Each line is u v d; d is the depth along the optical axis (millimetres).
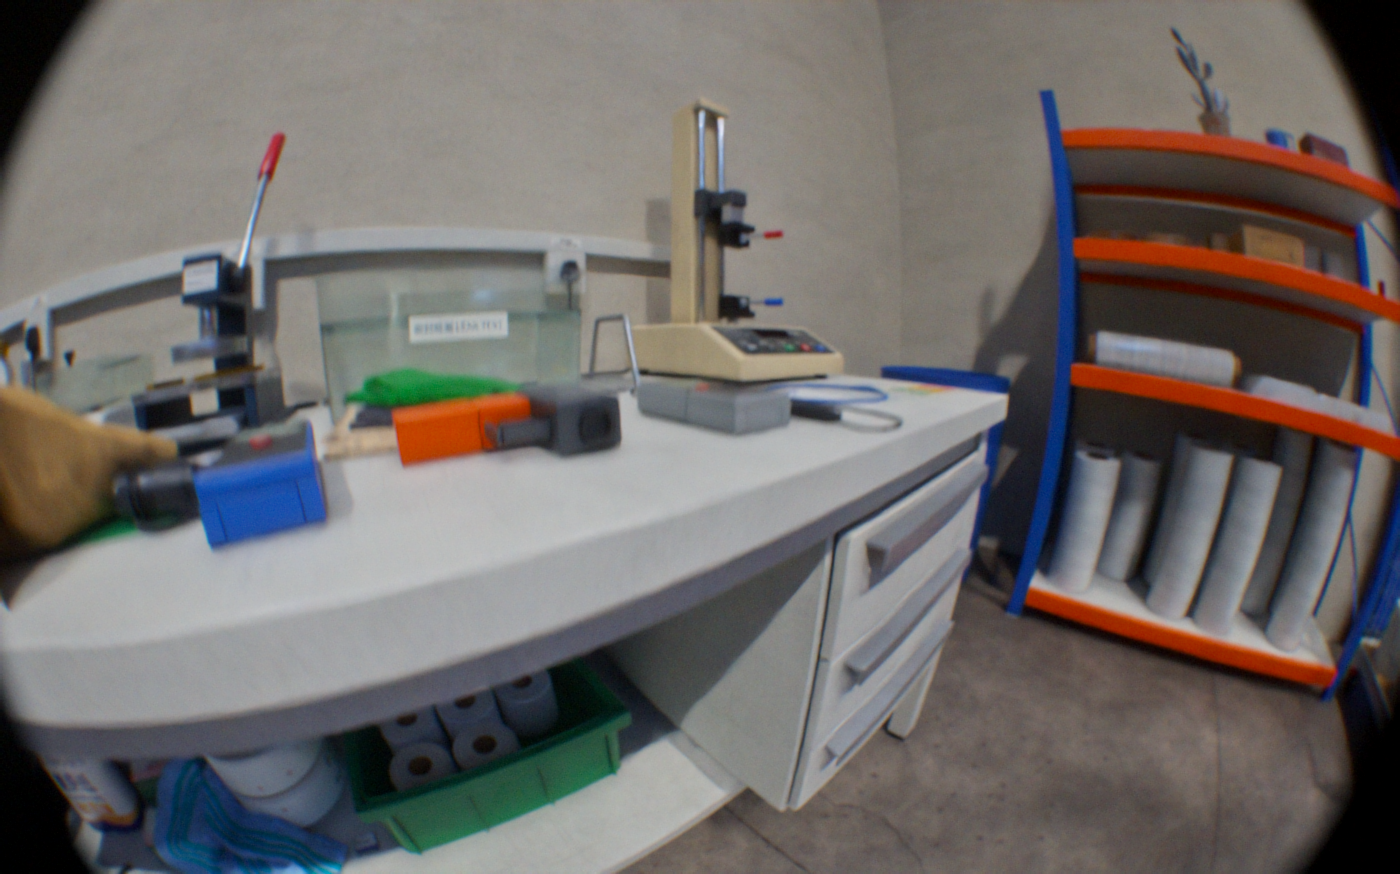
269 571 119
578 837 483
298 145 481
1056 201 949
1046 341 1440
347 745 419
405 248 658
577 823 508
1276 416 496
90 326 241
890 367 1694
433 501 207
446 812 419
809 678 423
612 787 587
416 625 134
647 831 506
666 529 205
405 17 517
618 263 981
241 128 386
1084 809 477
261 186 370
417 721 558
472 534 173
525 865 417
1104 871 310
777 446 325
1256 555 570
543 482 243
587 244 895
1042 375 1475
